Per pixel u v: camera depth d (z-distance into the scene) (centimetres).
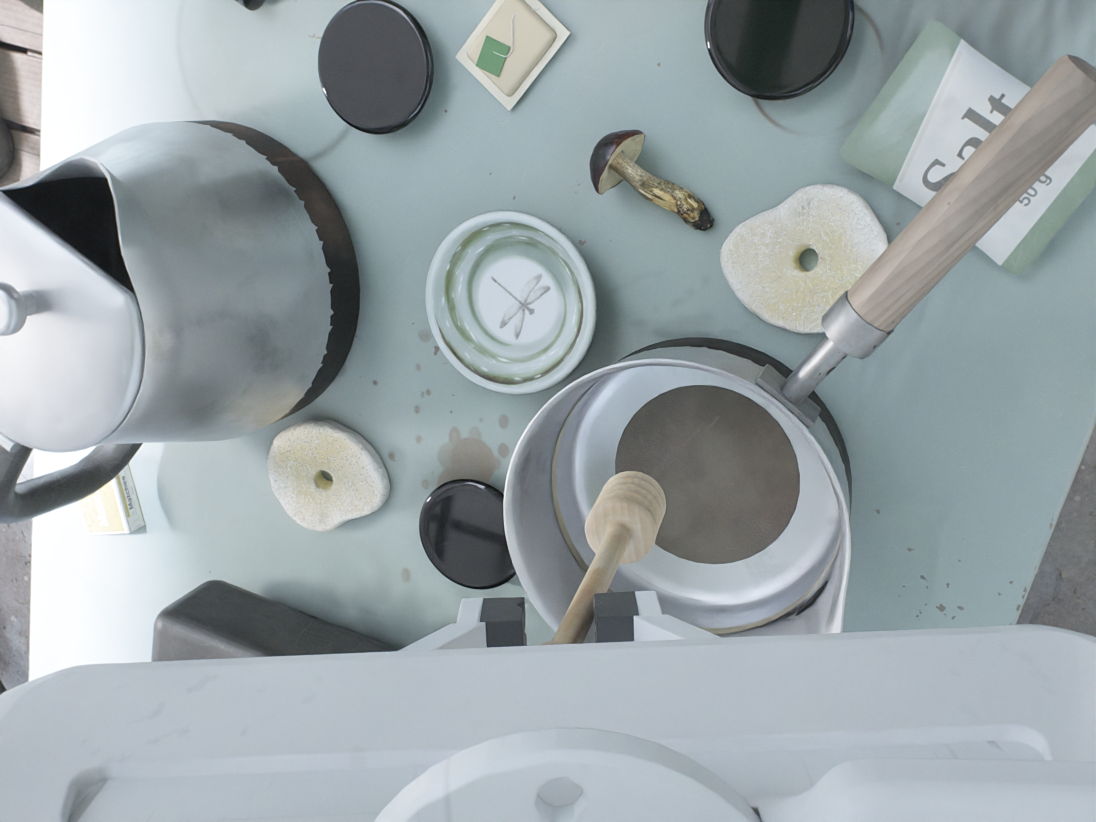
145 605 71.9
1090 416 48.8
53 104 63.3
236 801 15.1
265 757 15.8
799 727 16.1
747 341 53.1
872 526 53.6
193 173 50.7
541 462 53.1
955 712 16.4
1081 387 48.5
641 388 55.3
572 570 55.0
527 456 50.6
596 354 56.0
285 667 18.7
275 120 58.6
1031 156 36.7
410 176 56.8
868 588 54.5
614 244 54.1
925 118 46.3
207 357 50.1
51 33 62.0
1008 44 45.8
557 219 54.7
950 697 16.9
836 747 16.0
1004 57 46.0
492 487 58.8
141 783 15.7
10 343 47.9
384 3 53.1
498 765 13.1
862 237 48.8
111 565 72.0
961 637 18.9
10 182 143.3
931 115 46.2
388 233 58.2
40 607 75.4
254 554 67.5
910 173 47.2
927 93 46.2
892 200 49.1
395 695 17.6
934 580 53.3
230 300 50.4
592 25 51.5
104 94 61.9
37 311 46.9
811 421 45.3
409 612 64.7
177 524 69.0
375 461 61.6
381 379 60.9
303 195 55.4
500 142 54.6
